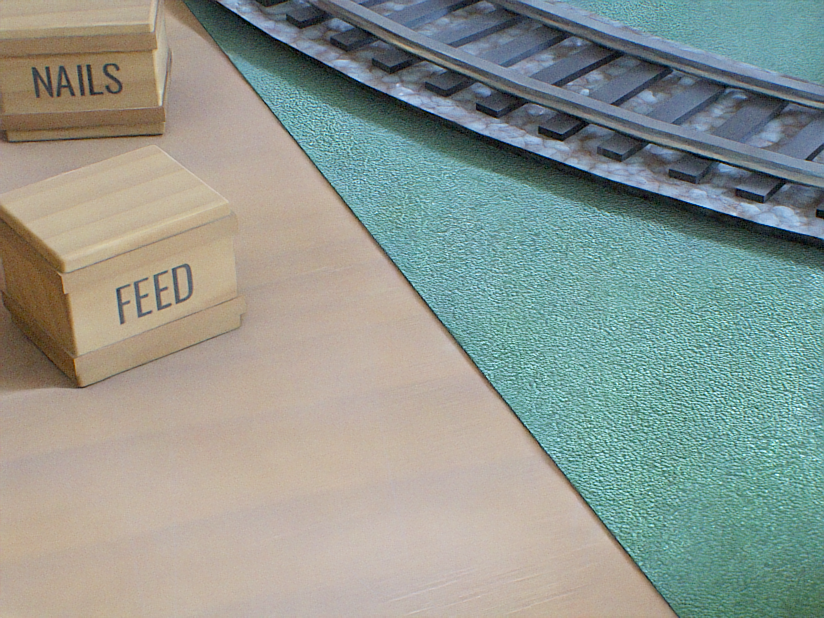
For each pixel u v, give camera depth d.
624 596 0.374
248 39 0.563
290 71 0.546
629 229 0.477
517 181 0.496
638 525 0.389
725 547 0.383
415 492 0.400
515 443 0.412
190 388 0.430
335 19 0.559
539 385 0.427
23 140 0.518
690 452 0.407
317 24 0.556
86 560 0.385
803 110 0.510
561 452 0.408
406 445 0.412
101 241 0.419
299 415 0.421
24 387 0.432
